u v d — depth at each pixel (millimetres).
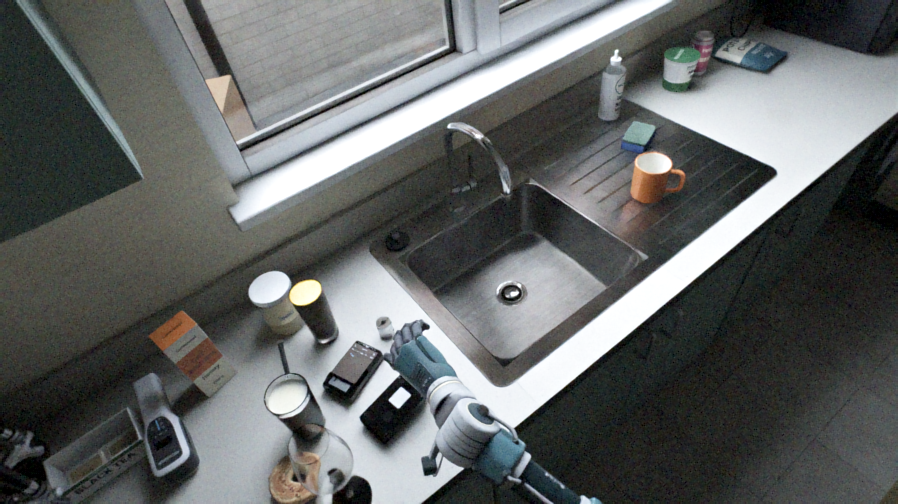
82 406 1017
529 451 1174
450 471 850
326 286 1161
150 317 1038
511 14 1235
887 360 1824
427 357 787
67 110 485
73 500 867
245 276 1111
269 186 1044
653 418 1780
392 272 1163
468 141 1325
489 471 662
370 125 1154
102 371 1026
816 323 1955
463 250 1315
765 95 1465
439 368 771
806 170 1237
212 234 1025
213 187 971
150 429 902
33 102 466
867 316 1950
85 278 919
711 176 1257
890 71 1473
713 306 1494
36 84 460
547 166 1350
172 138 876
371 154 1082
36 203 512
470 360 987
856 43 1535
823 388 1782
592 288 1267
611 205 1228
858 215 2274
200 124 945
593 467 1693
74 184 524
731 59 1575
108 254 920
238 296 1130
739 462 1650
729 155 1302
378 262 1193
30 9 472
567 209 1258
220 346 1080
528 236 1411
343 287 1153
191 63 878
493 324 1228
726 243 1112
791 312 2000
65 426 991
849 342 1887
